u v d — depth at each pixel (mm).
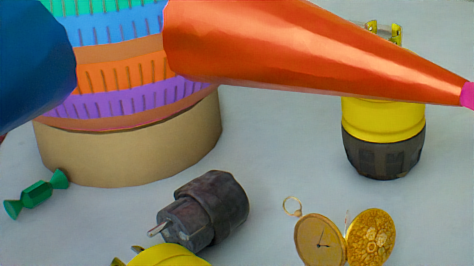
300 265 502
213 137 632
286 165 609
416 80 443
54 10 489
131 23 501
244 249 518
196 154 612
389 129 555
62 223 545
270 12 487
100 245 523
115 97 523
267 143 638
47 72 475
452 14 860
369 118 554
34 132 623
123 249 519
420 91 443
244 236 531
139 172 583
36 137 609
